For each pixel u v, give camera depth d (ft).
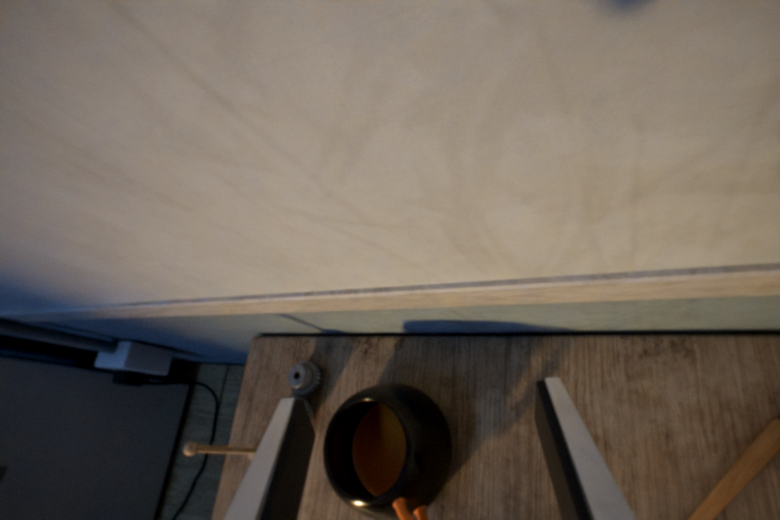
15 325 2.063
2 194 0.785
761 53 0.366
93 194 0.746
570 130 0.476
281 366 1.711
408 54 0.402
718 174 0.522
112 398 2.693
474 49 0.389
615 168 0.531
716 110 0.428
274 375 1.711
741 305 0.939
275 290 1.197
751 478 0.957
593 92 0.422
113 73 0.464
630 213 0.627
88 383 2.584
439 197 0.640
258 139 0.549
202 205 0.744
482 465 1.250
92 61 0.452
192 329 1.935
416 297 1.055
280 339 1.763
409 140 0.522
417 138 0.516
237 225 0.808
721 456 1.023
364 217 0.726
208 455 2.911
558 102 0.439
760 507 0.966
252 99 0.480
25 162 0.666
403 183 0.614
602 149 0.500
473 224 0.710
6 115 0.558
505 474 1.214
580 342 1.250
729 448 1.022
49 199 0.784
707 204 0.585
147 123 0.541
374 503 1.142
